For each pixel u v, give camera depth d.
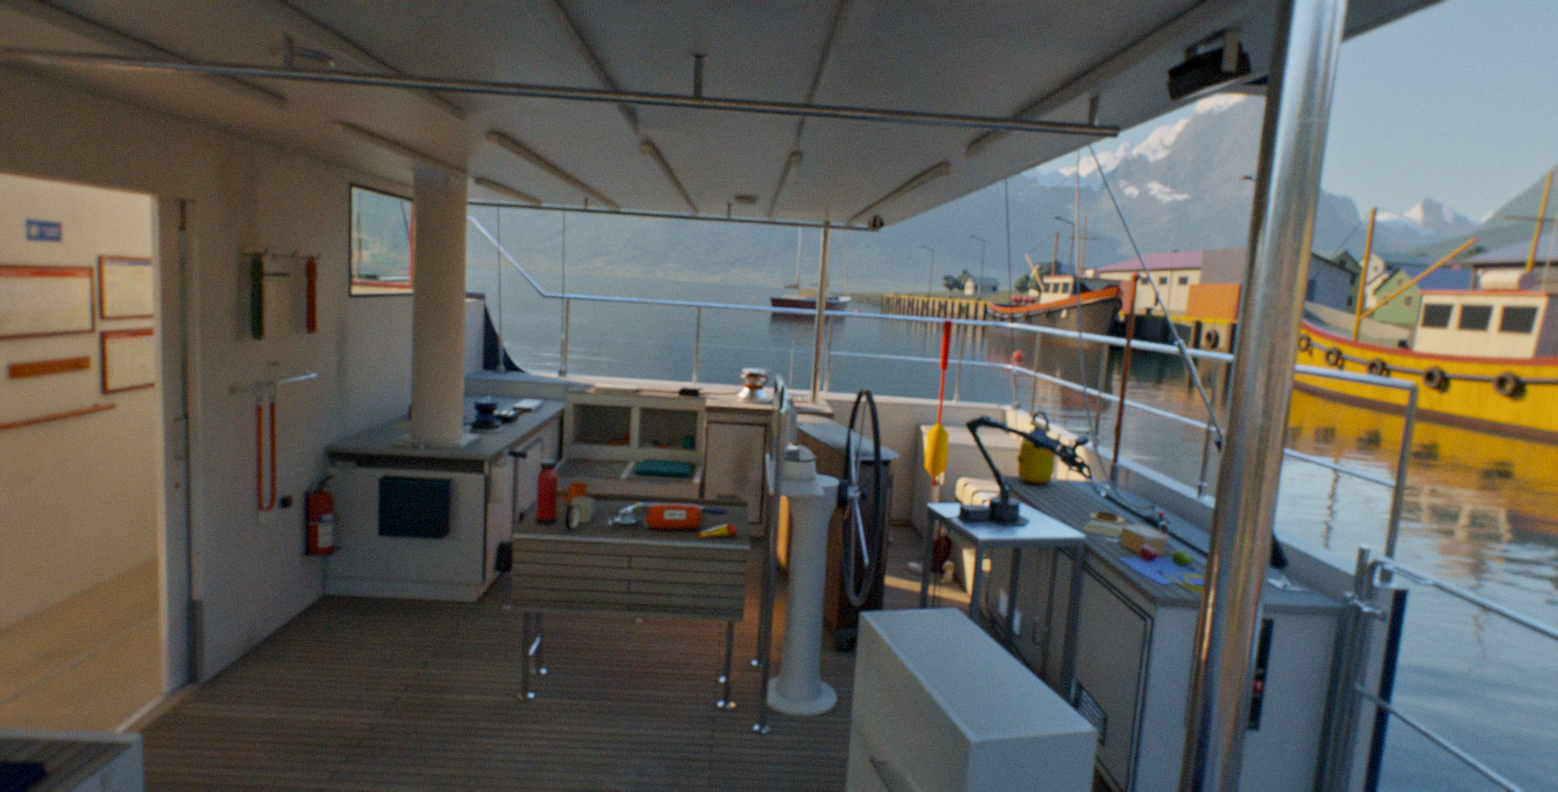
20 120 2.398
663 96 1.783
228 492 3.488
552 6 1.452
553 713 3.333
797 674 3.503
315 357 4.136
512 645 3.914
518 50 1.833
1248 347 0.855
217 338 3.355
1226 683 0.882
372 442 4.424
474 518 4.340
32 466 3.855
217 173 3.295
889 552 5.677
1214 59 1.426
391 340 5.020
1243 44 1.485
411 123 2.876
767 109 1.793
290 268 3.862
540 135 2.958
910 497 6.499
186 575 3.345
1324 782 2.743
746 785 2.934
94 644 3.667
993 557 4.369
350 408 4.541
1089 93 1.742
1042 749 1.970
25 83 2.407
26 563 3.853
